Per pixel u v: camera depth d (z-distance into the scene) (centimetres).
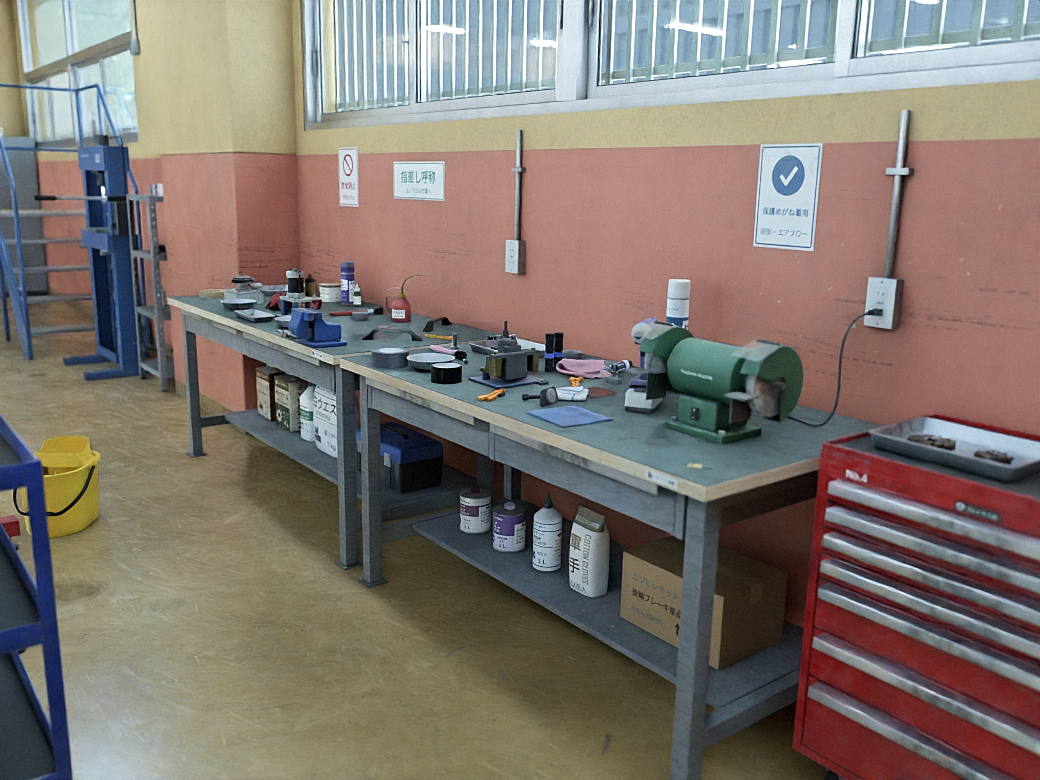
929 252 218.8
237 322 376.1
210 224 505.6
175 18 510.8
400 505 343.1
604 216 306.2
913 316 224.0
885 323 226.0
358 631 286.5
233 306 401.8
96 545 348.2
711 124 266.3
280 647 275.7
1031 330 202.5
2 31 1018.5
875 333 232.6
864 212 231.0
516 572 286.5
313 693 251.5
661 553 252.8
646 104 286.9
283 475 434.7
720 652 230.1
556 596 270.5
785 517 261.8
